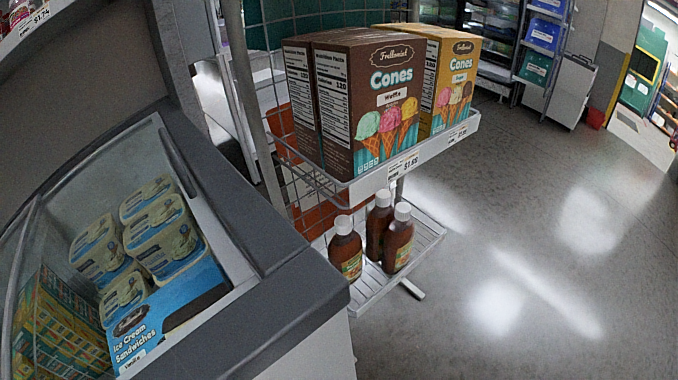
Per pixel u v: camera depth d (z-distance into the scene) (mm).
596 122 2411
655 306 950
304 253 205
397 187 823
